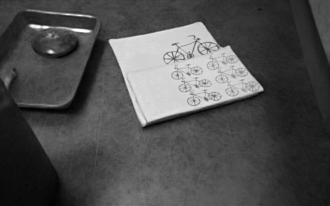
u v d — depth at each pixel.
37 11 0.517
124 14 0.568
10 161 0.234
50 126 0.395
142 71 0.441
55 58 0.481
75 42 0.493
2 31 0.478
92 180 0.345
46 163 0.301
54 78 0.451
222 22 0.552
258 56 0.489
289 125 0.398
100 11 0.574
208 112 0.412
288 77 0.457
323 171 0.357
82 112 0.411
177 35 0.510
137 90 0.415
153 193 0.335
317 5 0.377
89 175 0.349
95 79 0.453
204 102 0.400
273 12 0.569
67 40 0.487
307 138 0.386
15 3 0.583
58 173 0.351
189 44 0.498
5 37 0.479
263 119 0.404
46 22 0.527
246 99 0.428
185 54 0.484
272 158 0.366
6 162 0.229
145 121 0.388
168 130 0.391
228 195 0.335
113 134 0.387
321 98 0.418
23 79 0.449
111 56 0.489
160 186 0.340
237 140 0.382
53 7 0.579
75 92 0.397
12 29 0.496
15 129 0.235
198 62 0.456
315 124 0.400
